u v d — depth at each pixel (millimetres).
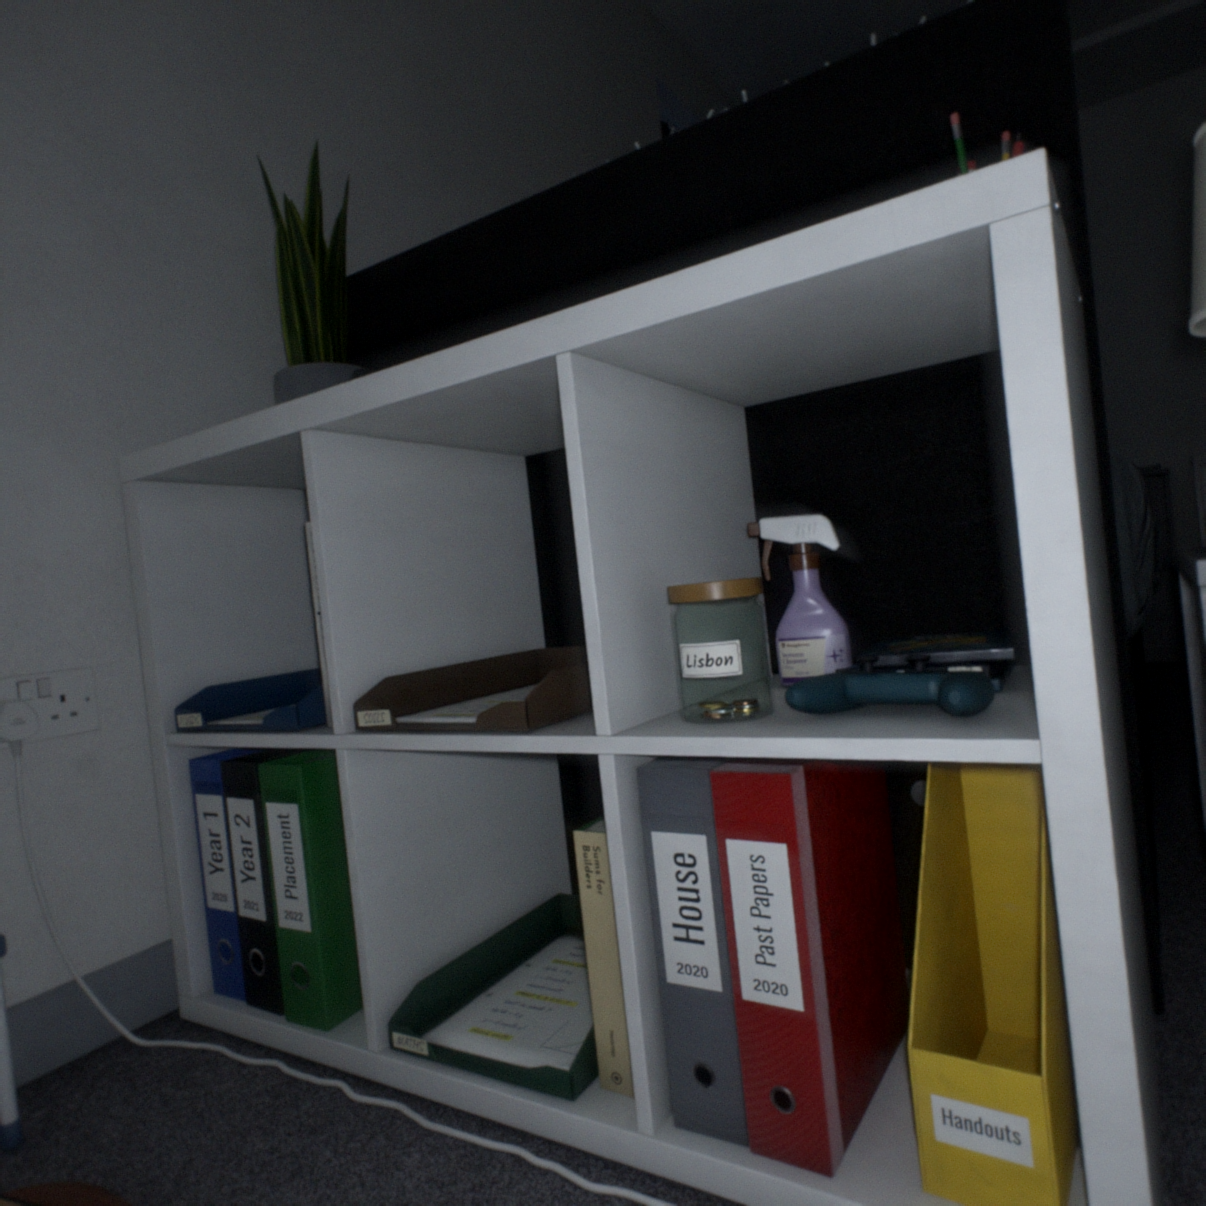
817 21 2879
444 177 1816
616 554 768
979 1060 795
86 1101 965
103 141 1205
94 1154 864
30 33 1136
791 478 1056
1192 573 613
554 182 2177
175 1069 1014
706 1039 726
